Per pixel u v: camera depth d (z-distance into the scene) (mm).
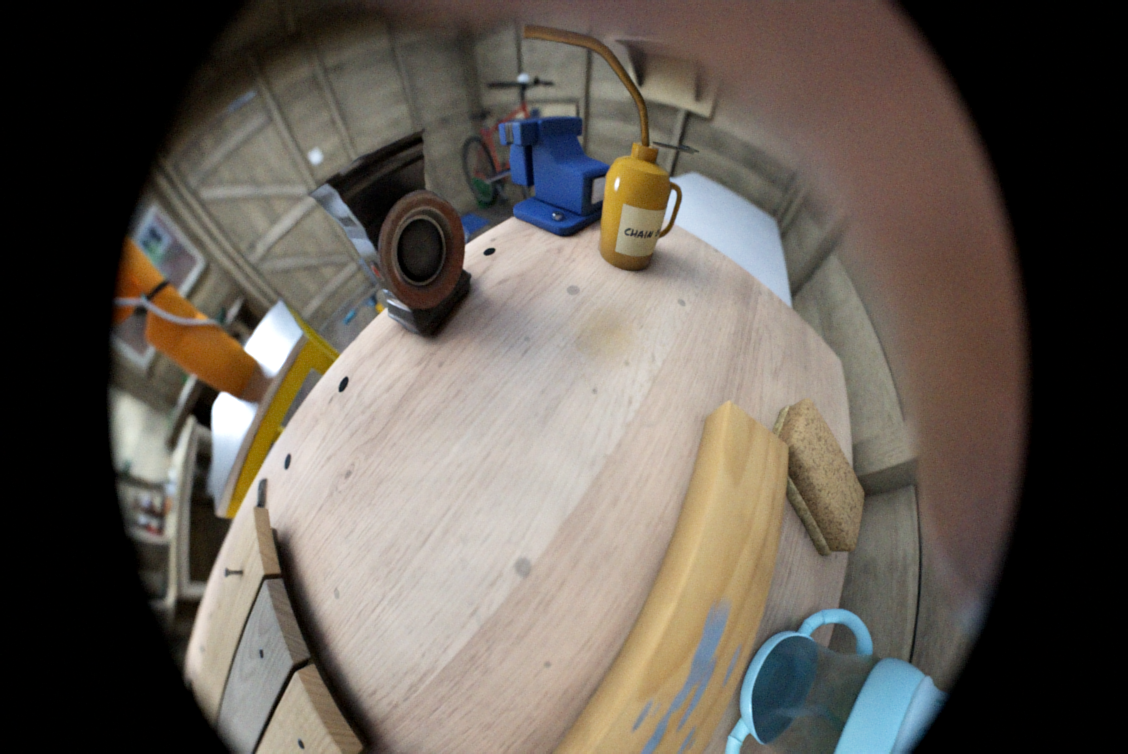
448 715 56
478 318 192
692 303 211
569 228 252
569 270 226
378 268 123
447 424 146
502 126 192
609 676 74
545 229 267
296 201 693
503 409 153
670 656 63
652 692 54
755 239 452
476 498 124
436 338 181
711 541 87
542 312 196
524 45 821
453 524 116
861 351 180
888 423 104
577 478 133
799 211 612
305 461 117
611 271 228
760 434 113
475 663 77
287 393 175
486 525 117
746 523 89
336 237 1163
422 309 161
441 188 1807
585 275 222
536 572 107
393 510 114
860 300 198
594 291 211
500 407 153
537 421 150
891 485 75
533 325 188
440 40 736
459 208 2144
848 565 91
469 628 87
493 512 121
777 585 90
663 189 154
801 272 437
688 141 855
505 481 131
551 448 141
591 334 185
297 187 641
